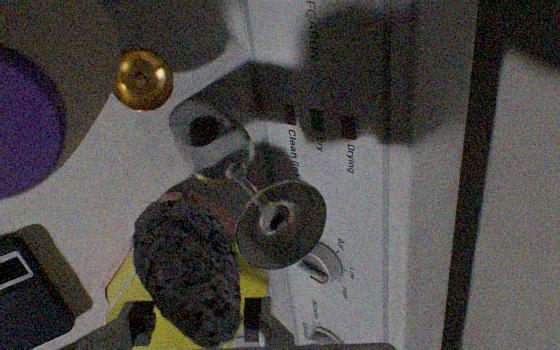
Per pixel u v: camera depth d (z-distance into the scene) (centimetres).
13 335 39.0
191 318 19.2
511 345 50.4
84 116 16.9
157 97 34.7
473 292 54.0
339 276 43.7
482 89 42.7
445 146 31.9
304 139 38.7
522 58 37.5
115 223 40.9
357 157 34.8
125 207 40.6
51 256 39.4
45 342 40.8
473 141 46.0
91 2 17.5
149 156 39.6
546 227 40.7
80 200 38.4
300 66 35.0
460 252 53.9
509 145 41.7
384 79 29.6
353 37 29.9
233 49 38.9
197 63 37.9
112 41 18.0
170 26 35.7
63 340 43.7
